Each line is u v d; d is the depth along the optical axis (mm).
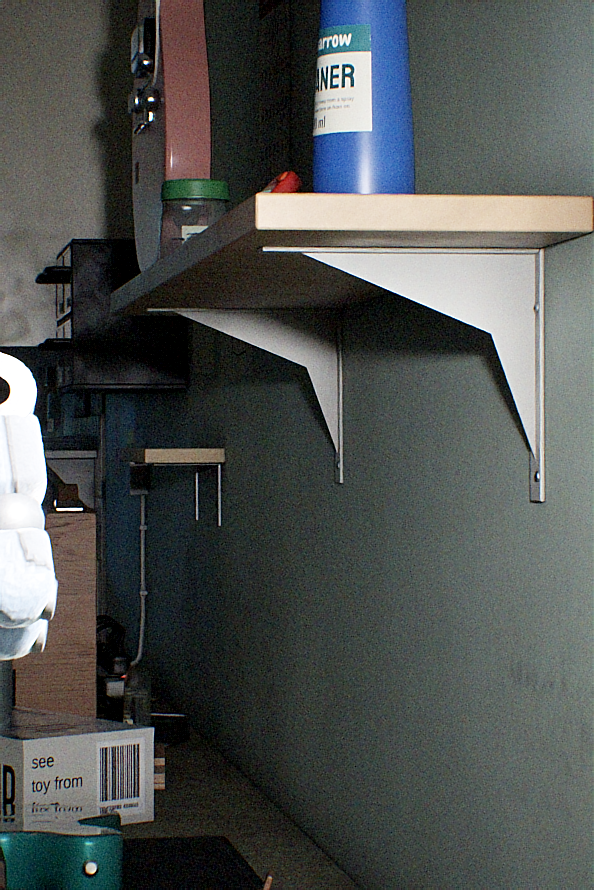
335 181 1375
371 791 1980
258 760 2597
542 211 1334
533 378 1456
